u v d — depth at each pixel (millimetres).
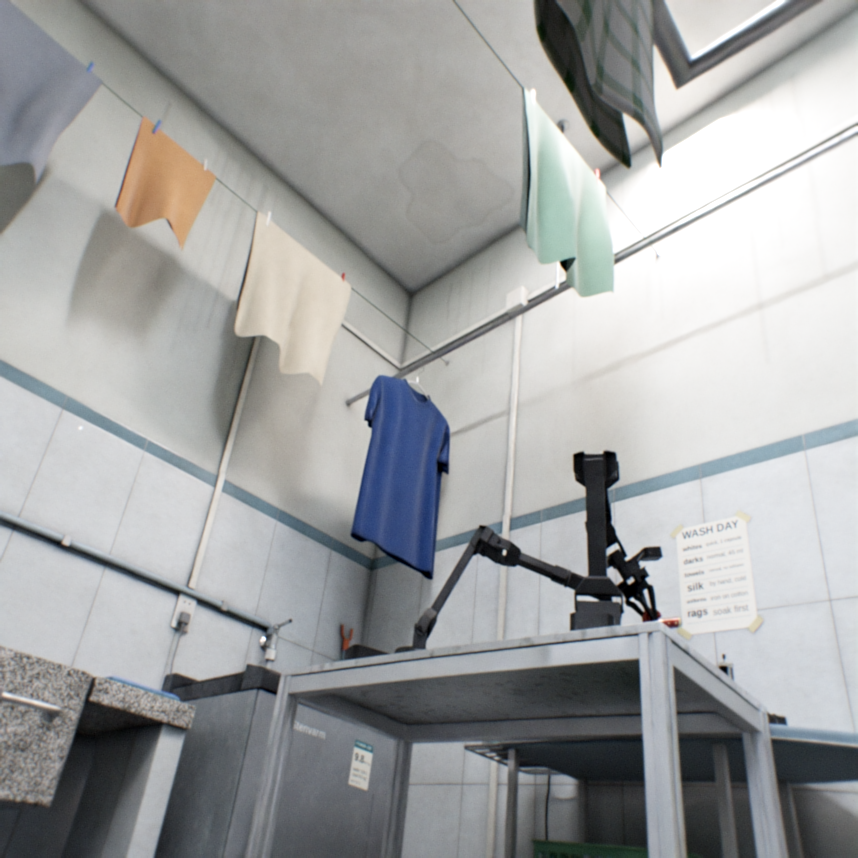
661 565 2279
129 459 2613
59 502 2405
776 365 2293
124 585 2486
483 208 3536
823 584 1933
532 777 2304
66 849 2063
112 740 2138
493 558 2028
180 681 2394
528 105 2304
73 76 2440
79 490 2460
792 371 2247
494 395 3198
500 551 1989
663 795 1120
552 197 2285
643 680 1212
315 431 3290
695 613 2139
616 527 2452
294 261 2937
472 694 1725
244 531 2876
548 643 1361
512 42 2879
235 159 3375
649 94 520
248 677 2071
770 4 2671
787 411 2205
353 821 2124
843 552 1931
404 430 2963
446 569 2954
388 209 3619
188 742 2157
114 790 2009
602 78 478
